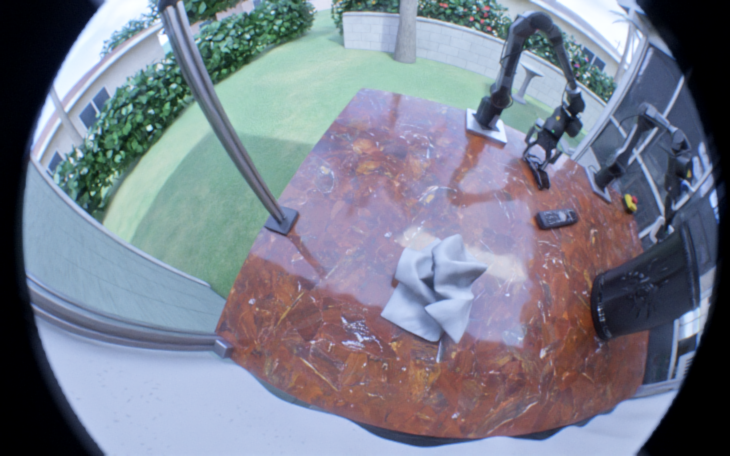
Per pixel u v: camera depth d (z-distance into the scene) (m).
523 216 0.442
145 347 0.132
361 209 0.445
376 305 0.355
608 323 0.246
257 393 0.246
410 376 0.296
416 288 0.326
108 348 0.073
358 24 2.881
